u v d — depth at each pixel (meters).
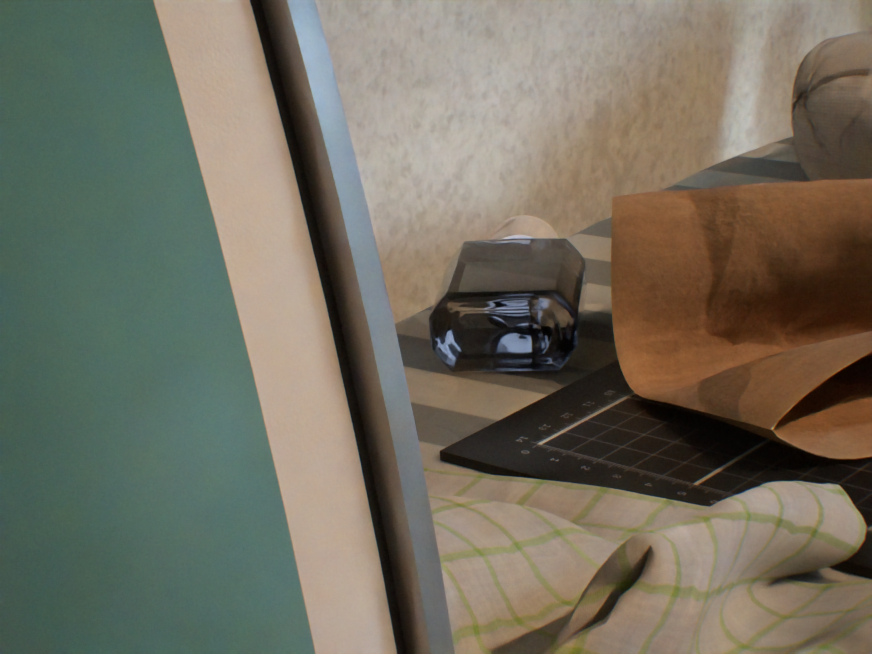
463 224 0.811
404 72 0.767
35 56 0.259
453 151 0.799
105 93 0.265
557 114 0.852
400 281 0.784
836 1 1.034
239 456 0.279
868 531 0.521
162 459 0.271
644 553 0.424
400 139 0.771
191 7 0.274
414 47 0.770
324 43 0.287
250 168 0.280
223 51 0.277
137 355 0.268
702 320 0.616
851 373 0.617
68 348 0.263
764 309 0.617
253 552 0.282
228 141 0.277
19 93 0.258
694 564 0.431
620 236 0.606
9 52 0.257
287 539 0.285
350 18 0.738
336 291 0.293
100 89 0.265
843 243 0.603
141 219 0.269
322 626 0.291
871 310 0.632
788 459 0.564
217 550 0.278
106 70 0.265
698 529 0.440
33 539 0.264
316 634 0.290
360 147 0.753
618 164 0.895
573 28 0.852
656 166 0.920
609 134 0.885
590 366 0.645
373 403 0.296
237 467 0.279
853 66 0.711
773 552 0.480
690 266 0.606
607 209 0.893
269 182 0.282
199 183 0.274
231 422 0.278
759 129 0.990
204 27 0.275
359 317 0.292
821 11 1.022
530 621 0.467
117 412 0.267
